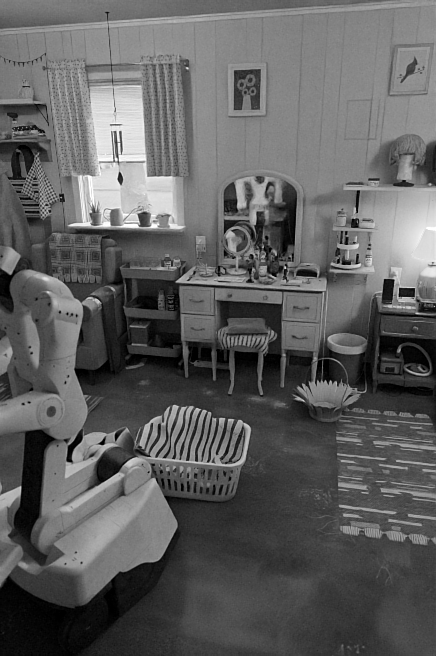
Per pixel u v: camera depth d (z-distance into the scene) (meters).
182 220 3.592
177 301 3.624
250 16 3.021
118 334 3.716
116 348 3.591
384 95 3.012
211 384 3.506
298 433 2.909
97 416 3.112
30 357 1.476
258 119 3.234
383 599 1.853
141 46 3.244
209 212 3.536
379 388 3.424
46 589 1.581
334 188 3.275
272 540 2.132
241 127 3.277
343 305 3.546
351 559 2.031
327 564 2.008
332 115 3.120
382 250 3.344
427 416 3.072
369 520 2.233
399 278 3.378
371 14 2.880
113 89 3.153
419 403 3.224
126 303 3.698
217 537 2.151
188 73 3.235
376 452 2.717
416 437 2.850
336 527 2.200
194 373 3.676
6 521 1.780
